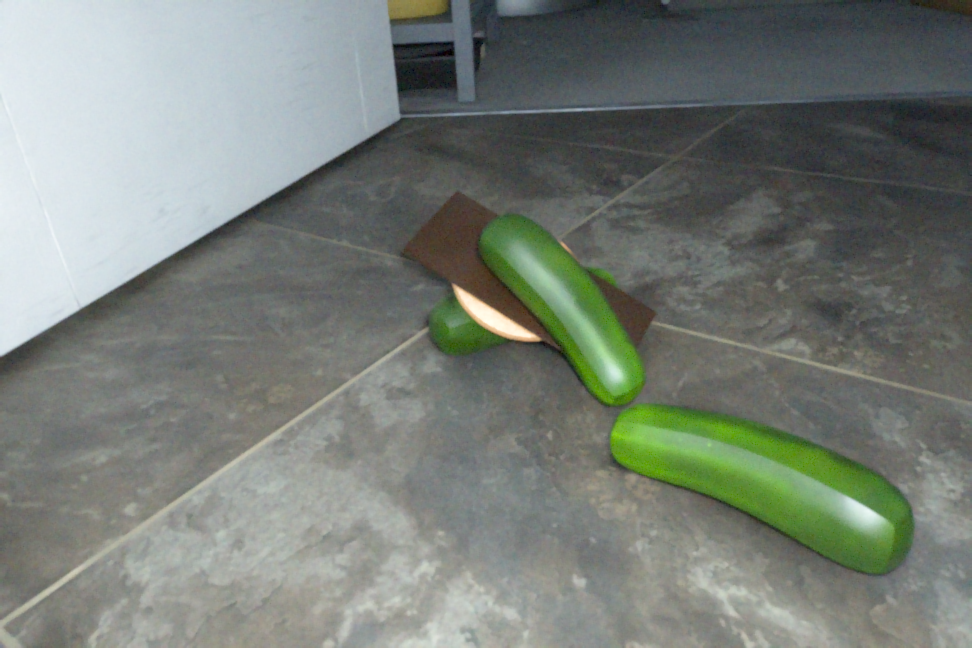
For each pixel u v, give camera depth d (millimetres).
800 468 333
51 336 580
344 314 586
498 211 775
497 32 1832
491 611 326
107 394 501
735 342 516
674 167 875
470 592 336
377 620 325
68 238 575
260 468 422
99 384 513
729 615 317
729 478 351
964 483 381
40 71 537
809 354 497
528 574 343
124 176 622
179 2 661
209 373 518
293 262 685
